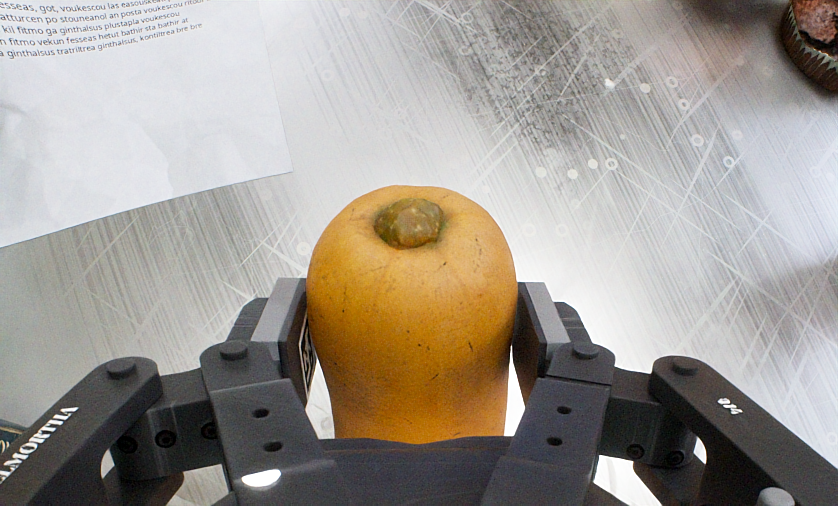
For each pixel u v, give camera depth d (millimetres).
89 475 99
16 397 247
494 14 299
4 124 257
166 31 273
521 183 291
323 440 105
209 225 267
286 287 151
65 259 256
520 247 288
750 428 112
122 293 259
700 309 298
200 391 120
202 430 120
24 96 260
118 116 266
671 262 299
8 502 84
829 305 309
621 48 308
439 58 292
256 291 267
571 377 123
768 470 103
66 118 262
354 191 279
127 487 119
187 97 271
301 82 281
